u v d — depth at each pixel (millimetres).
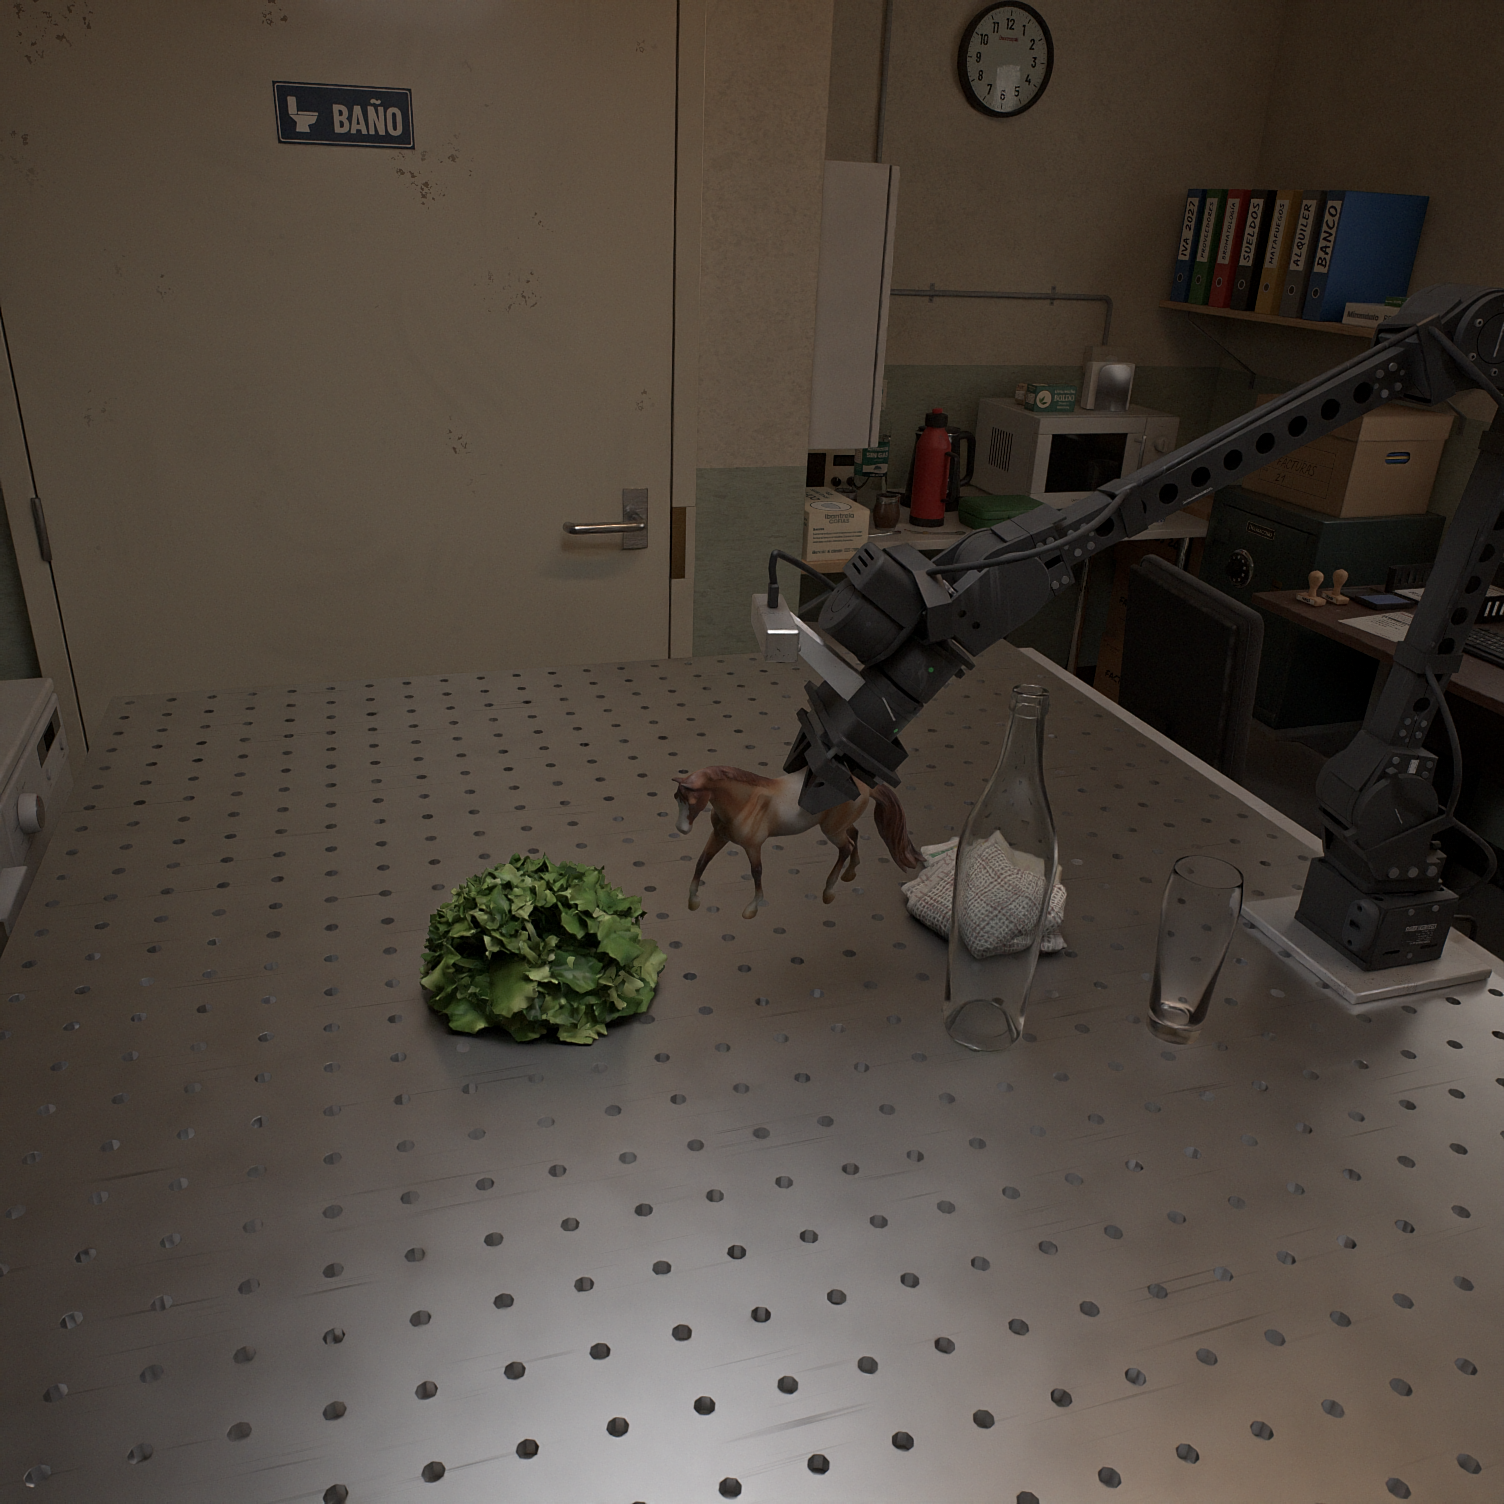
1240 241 3369
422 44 1633
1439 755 2949
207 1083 913
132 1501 619
